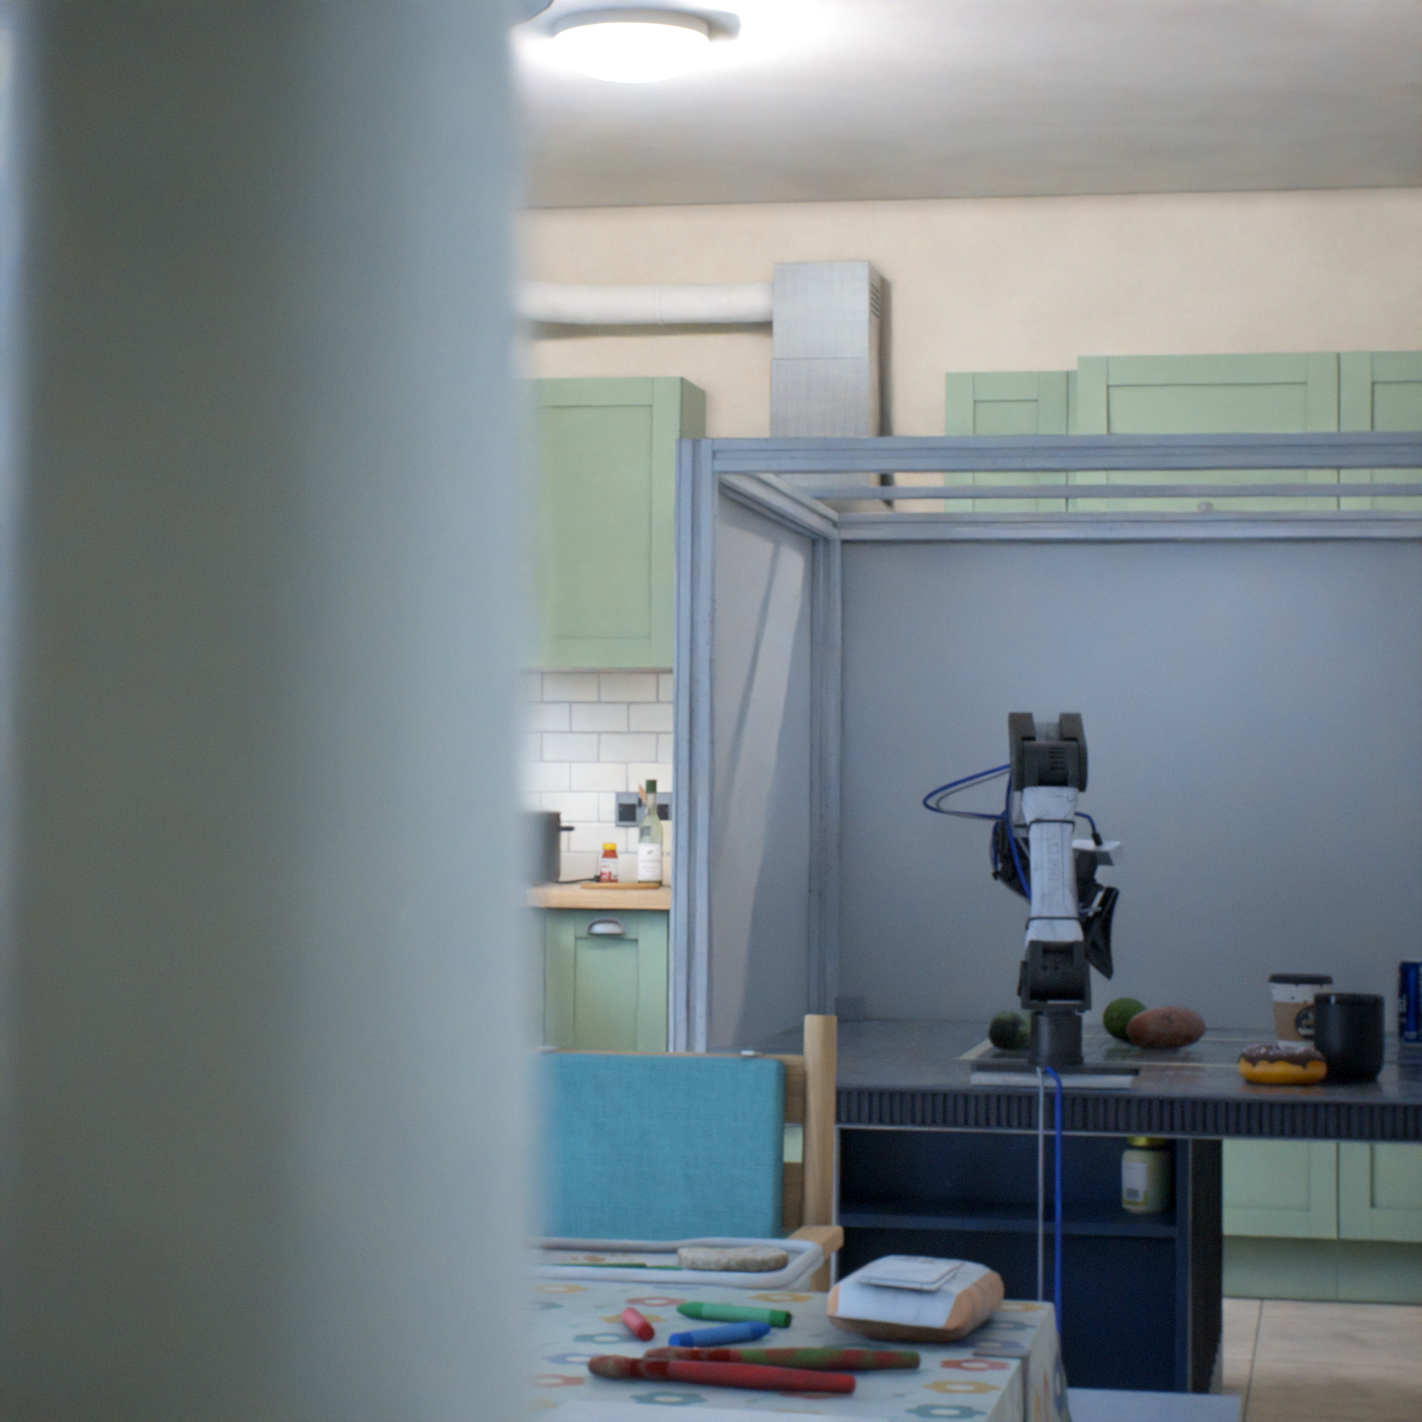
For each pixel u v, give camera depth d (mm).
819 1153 3192
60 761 91
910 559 5116
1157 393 7807
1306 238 8344
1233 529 4987
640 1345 2394
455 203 94
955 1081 4018
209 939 90
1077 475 7828
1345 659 4988
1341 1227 7646
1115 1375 5309
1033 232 8475
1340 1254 7708
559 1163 3221
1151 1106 3890
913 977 5090
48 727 91
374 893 91
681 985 4026
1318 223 8340
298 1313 89
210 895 90
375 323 92
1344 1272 7705
